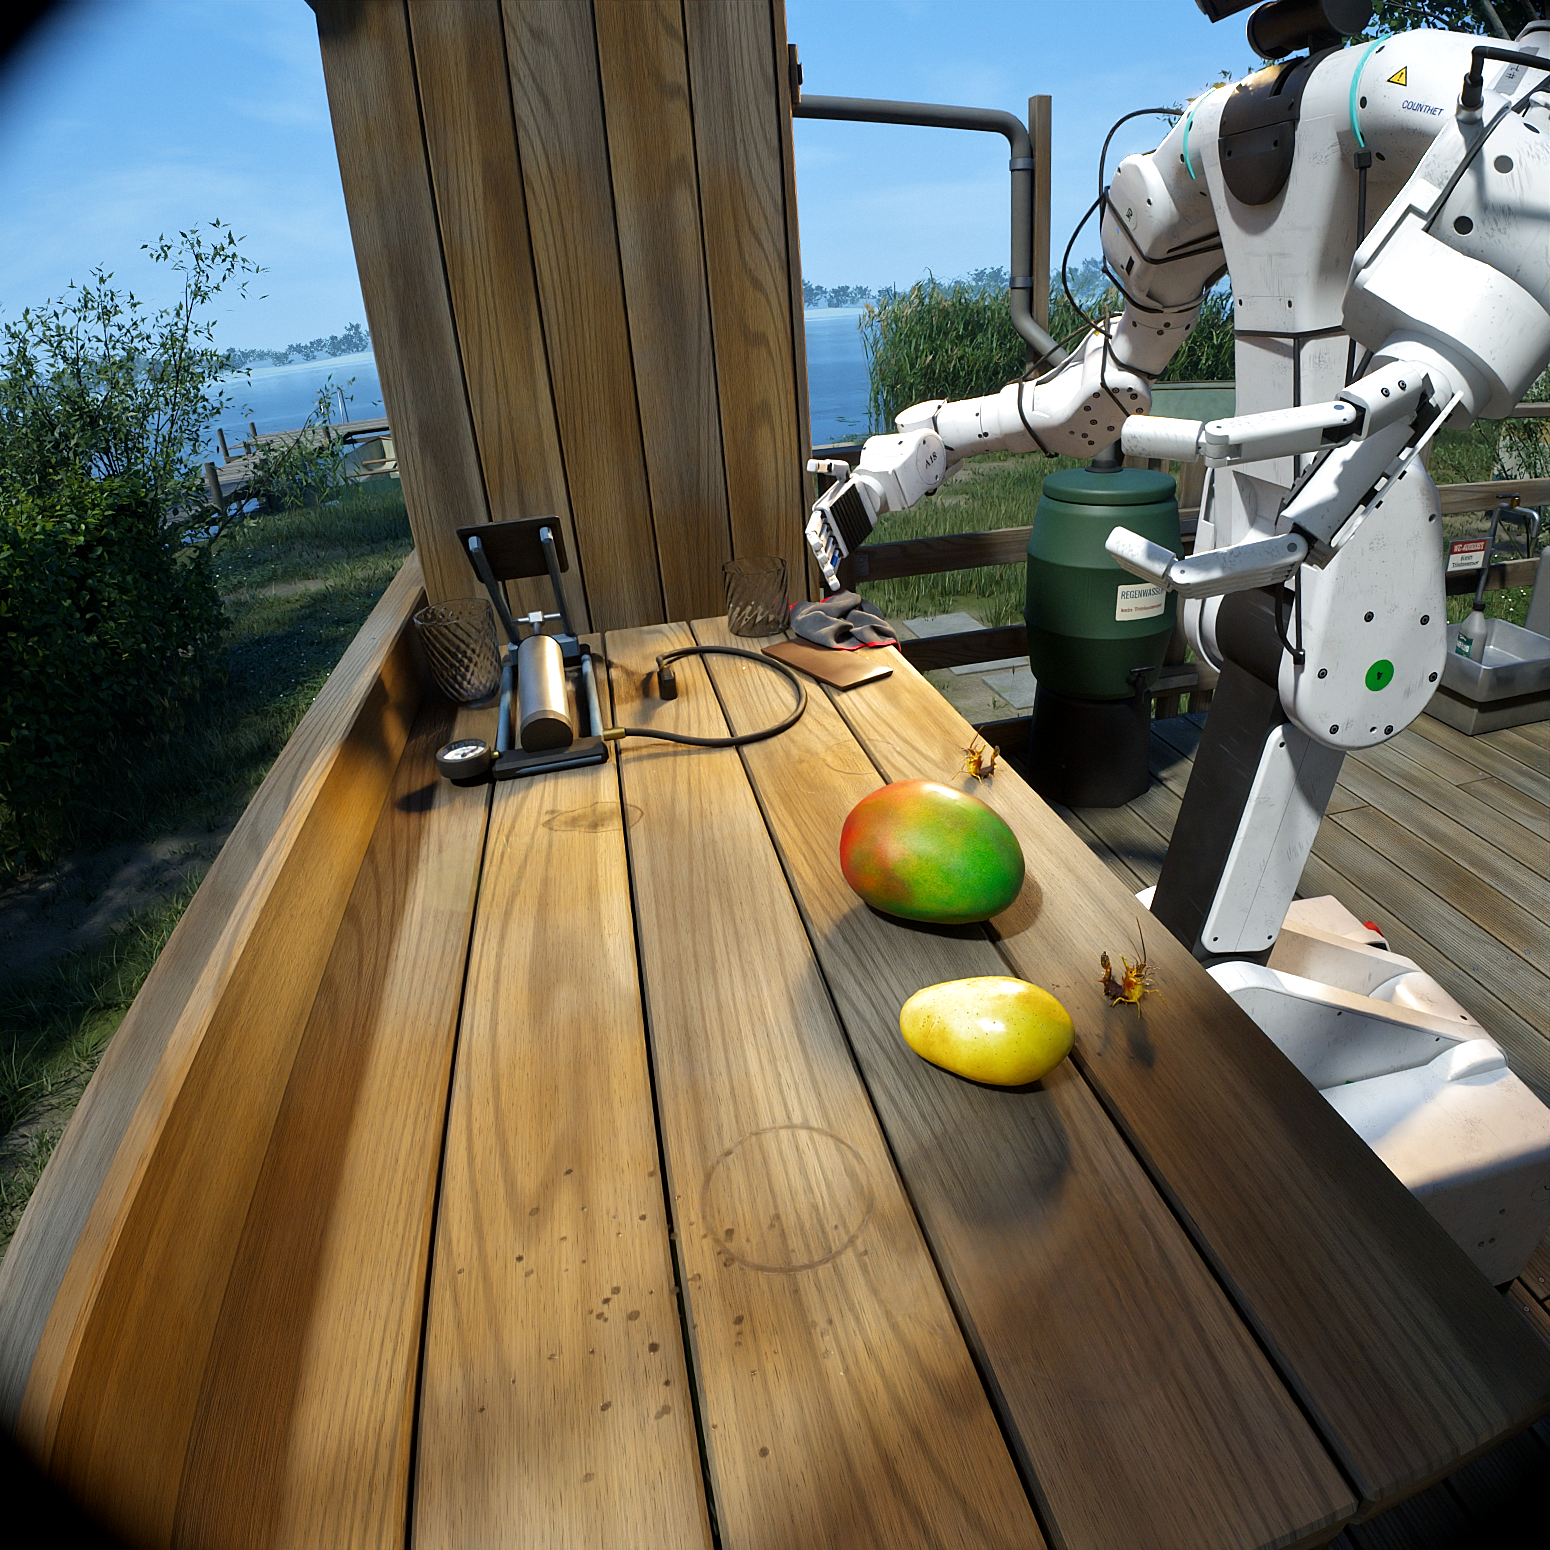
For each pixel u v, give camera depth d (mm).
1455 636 2772
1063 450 1202
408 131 966
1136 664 2170
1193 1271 369
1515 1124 944
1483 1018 1580
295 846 572
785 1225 406
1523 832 2101
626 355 1126
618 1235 406
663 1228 410
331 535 9157
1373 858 2064
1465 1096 991
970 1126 450
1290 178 653
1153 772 2503
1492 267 343
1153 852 2157
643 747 865
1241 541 884
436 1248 403
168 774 4012
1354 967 1173
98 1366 274
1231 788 912
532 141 1001
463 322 1067
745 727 890
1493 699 2492
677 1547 288
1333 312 687
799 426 1216
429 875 687
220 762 4024
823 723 887
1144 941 567
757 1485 306
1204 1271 368
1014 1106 459
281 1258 396
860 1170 431
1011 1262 382
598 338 1110
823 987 550
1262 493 851
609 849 705
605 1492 305
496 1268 392
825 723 887
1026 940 576
